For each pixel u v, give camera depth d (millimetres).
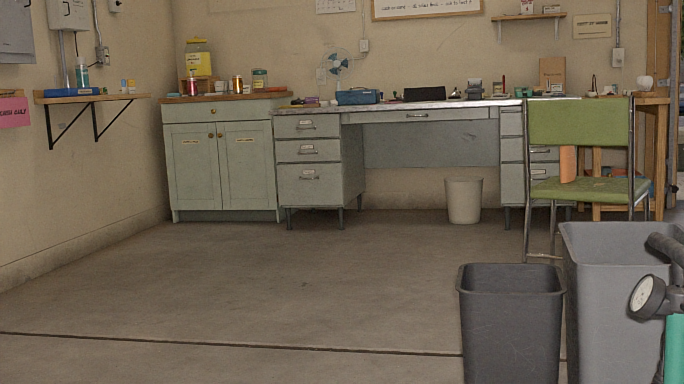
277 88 4424
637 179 2589
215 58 4715
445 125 4347
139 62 4290
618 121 2253
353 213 4515
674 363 982
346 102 3936
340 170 3901
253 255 3517
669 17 3982
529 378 1453
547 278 1616
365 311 2565
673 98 3969
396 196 4582
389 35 4400
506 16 4046
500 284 1650
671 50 3926
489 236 3663
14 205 3156
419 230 3900
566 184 2559
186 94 4644
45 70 3385
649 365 1345
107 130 3929
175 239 3998
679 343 974
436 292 2748
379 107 3767
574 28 4118
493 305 1436
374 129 4463
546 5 4030
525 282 1634
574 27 4117
